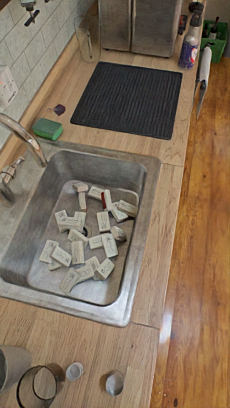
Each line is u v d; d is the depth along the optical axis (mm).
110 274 824
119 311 610
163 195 775
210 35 2689
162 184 795
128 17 1008
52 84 1009
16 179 799
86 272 783
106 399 526
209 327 1418
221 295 1504
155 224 727
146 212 743
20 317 603
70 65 1105
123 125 918
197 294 1507
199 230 1712
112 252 827
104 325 596
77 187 903
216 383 1287
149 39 1065
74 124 923
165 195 775
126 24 1033
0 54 694
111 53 1153
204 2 1412
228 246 1657
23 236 762
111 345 576
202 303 1481
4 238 700
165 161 840
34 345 574
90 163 895
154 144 877
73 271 777
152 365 557
